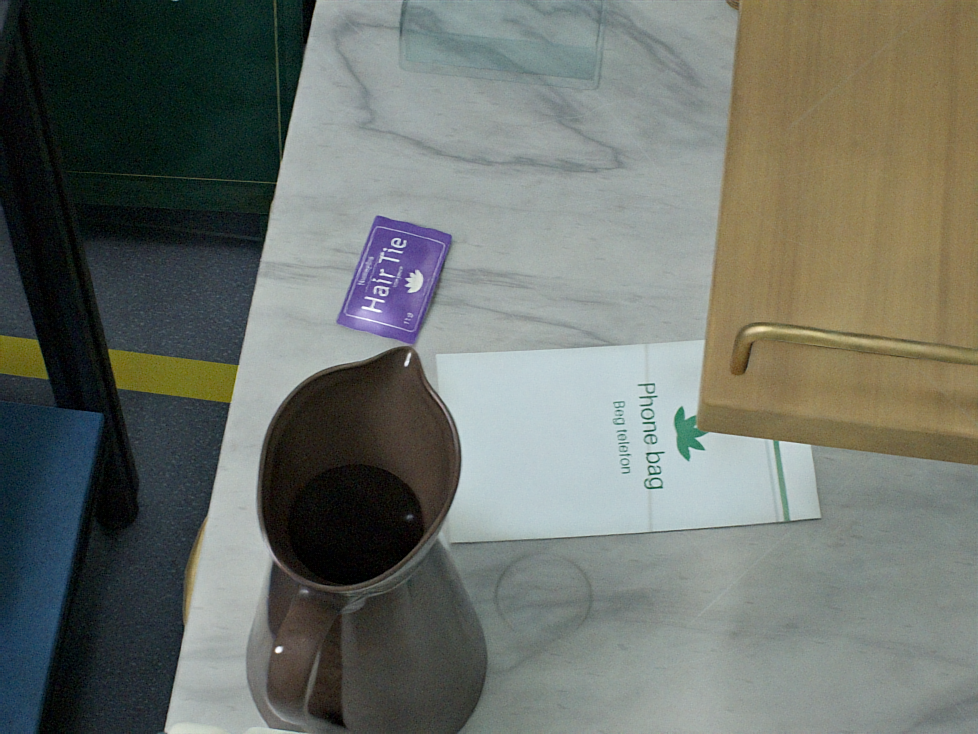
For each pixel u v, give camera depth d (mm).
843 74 954
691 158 1491
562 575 1361
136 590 2290
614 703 1326
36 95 1759
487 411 1406
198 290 2442
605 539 1372
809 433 896
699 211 1473
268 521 1155
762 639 1345
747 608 1353
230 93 2267
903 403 887
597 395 1413
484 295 1444
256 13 2196
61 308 1968
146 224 2477
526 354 1424
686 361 1424
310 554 1321
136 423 2372
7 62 1650
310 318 1436
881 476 1392
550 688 1330
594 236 1464
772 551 1369
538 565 1364
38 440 2101
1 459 2092
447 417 1153
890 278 911
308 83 1514
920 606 1354
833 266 913
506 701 1326
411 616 1203
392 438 1193
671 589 1358
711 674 1335
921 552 1370
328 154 1489
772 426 895
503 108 1507
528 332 1433
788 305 905
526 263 1455
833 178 932
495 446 1395
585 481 1387
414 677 1244
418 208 1472
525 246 1460
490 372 1418
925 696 1329
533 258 1457
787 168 933
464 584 1358
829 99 949
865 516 1380
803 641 1344
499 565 1364
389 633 1204
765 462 1392
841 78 953
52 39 2231
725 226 921
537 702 1326
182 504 2332
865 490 1388
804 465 1390
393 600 1184
